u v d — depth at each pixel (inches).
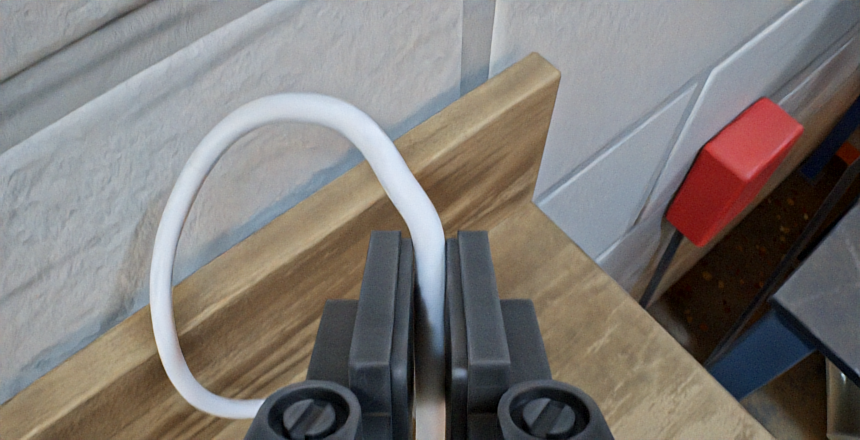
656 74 13.36
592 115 12.49
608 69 11.45
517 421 3.03
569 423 2.93
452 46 7.80
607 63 11.23
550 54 9.58
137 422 7.31
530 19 8.51
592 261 10.68
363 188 7.55
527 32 8.69
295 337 8.62
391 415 3.30
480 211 9.93
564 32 9.39
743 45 16.64
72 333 6.66
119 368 6.45
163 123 5.60
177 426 8.09
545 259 10.67
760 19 15.88
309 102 4.72
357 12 6.29
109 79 4.95
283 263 7.12
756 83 20.45
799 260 50.22
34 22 4.17
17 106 4.54
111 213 5.90
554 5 8.67
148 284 7.00
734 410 9.48
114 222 6.00
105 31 4.64
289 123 6.77
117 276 6.55
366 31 6.58
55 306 6.20
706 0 12.35
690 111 17.57
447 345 4.09
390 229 8.29
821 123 45.09
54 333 6.45
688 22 12.52
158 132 5.63
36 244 5.50
